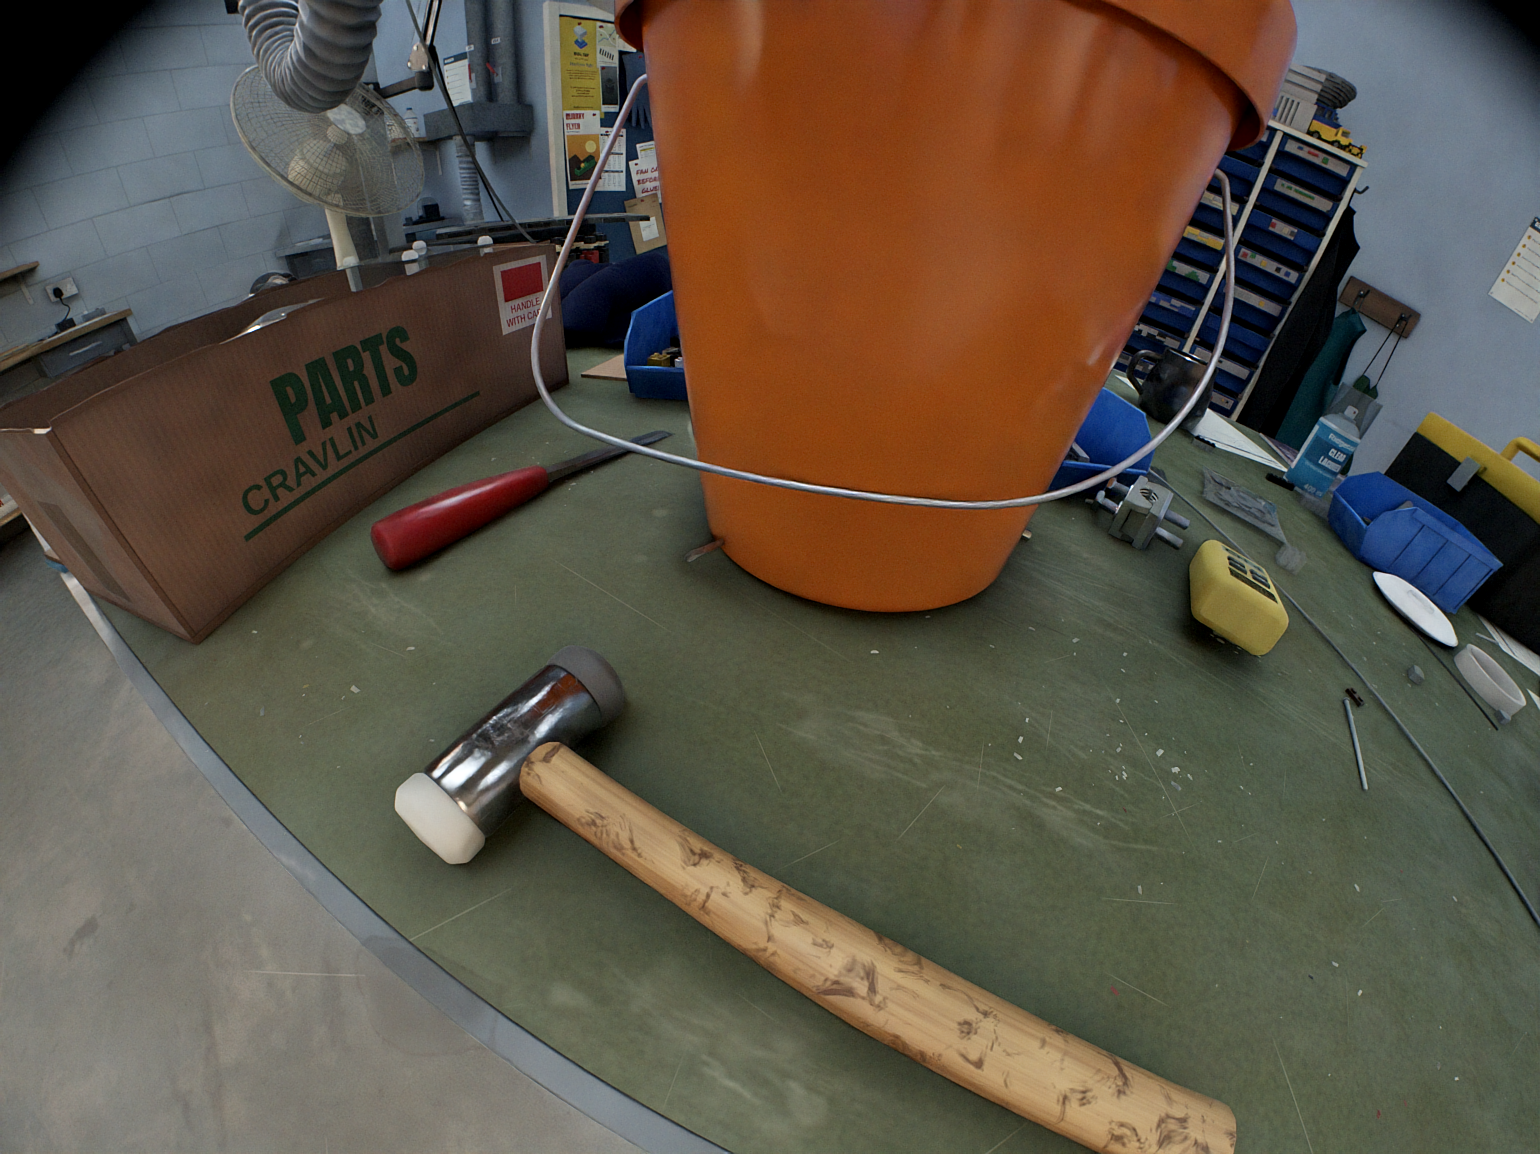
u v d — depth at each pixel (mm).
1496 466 472
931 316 151
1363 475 503
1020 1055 136
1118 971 179
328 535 284
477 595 260
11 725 874
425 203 2017
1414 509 427
